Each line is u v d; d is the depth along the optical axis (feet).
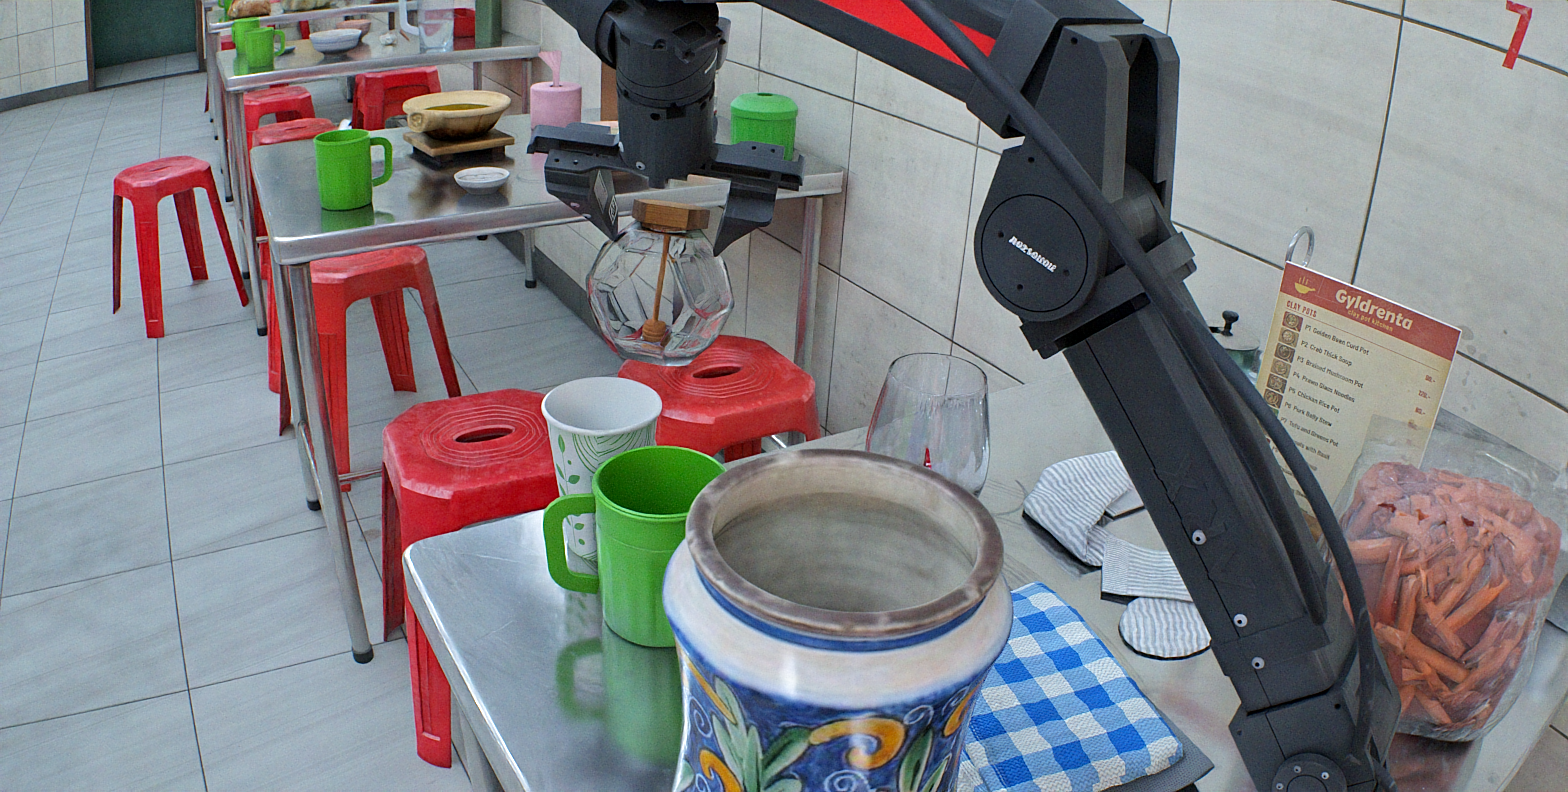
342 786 4.594
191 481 6.845
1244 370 3.482
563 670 2.027
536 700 1.943
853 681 1.126
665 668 2.056
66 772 4.271
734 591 1.149
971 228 4.925
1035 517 2.590
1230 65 3.488
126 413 7.629
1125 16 1.384
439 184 5.022
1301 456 1.107
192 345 8.849
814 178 5.501
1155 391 1.355
